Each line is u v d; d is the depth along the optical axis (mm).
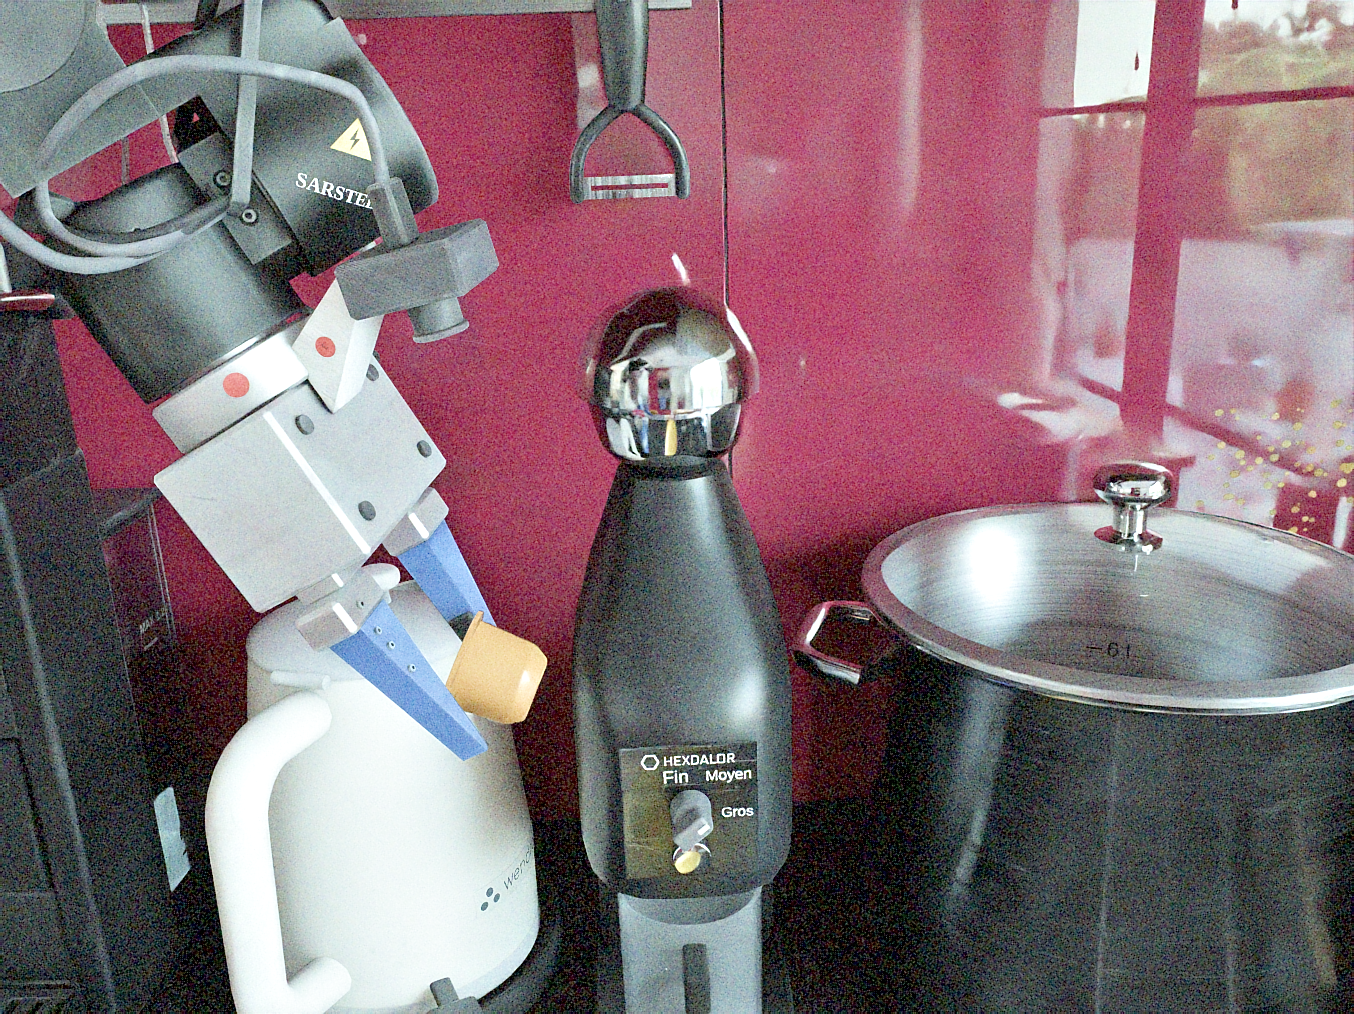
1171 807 466
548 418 707
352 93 308
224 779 492
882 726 566
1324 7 670
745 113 662
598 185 667
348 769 552
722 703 499
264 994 513
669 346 495
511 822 613
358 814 557
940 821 529
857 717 787
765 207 679
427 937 578
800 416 719
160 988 648
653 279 686
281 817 569
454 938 587
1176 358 727
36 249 299
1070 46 665
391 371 690
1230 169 694
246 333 329
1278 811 467
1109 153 685
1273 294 720
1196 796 463
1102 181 690
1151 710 452
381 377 383
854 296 699
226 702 747
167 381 328
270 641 574
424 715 362
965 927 531
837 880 714
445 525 410
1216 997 493
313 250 341
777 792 518
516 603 742
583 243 676
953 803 520
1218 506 761
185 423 333
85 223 312
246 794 492
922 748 530
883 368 714
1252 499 761
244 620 731
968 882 523
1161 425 740
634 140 661
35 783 553
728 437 523
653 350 495
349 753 550
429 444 391
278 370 333
